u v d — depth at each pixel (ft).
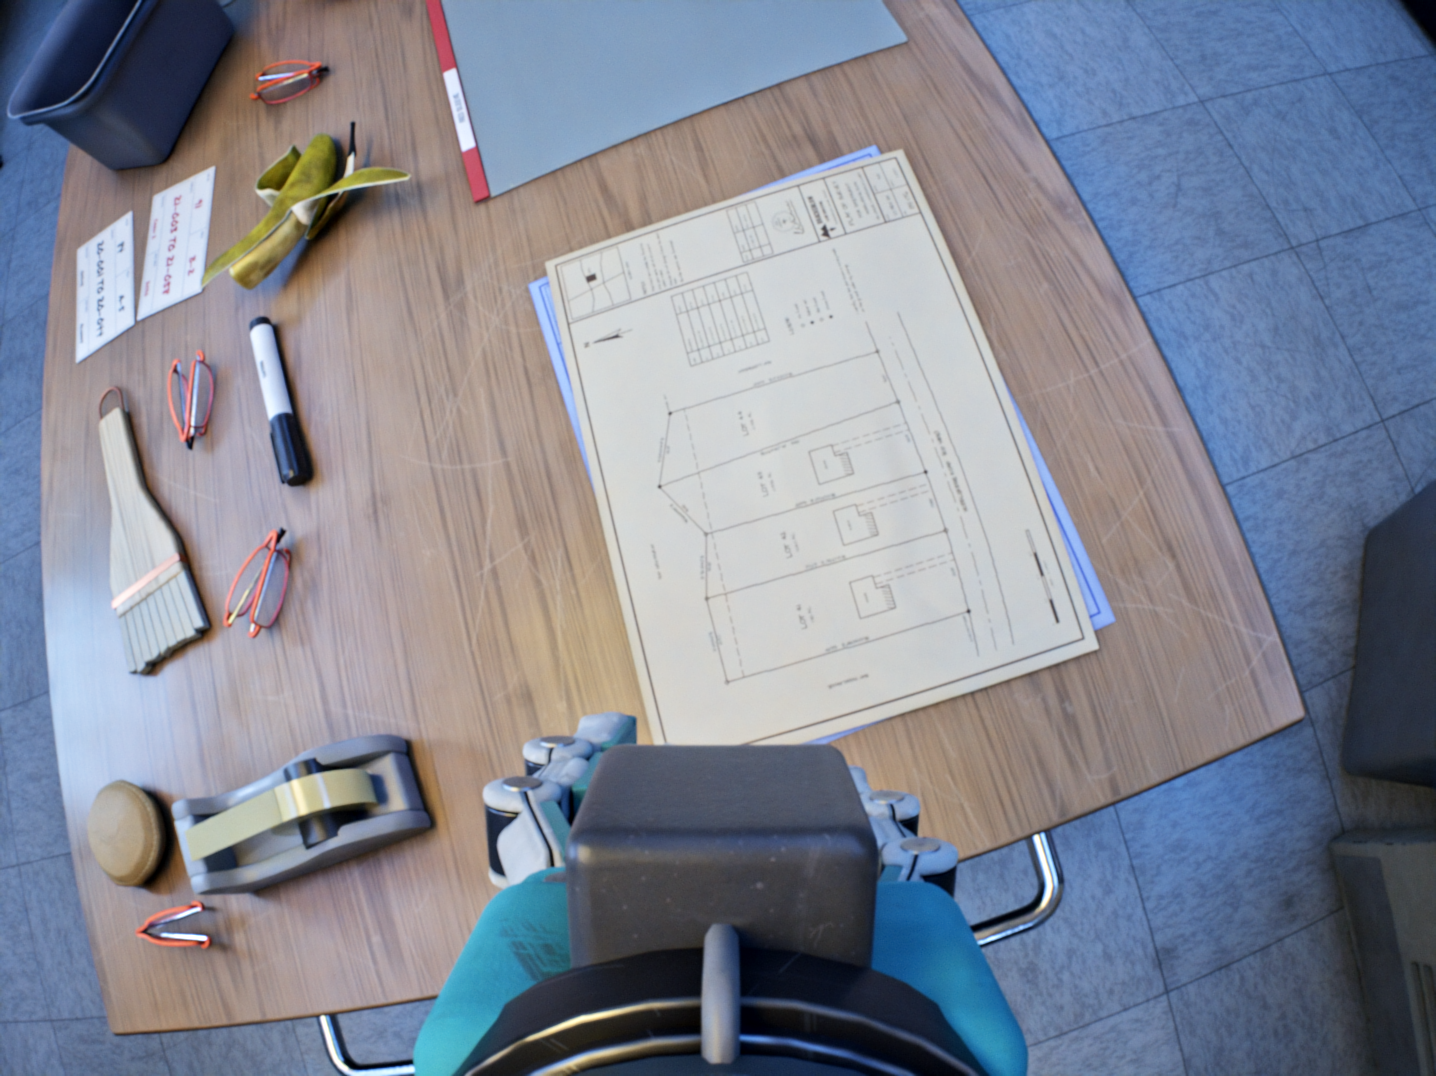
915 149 1.994
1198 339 4.329
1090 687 1.635
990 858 3.921
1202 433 4.209
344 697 1.914
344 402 2.107
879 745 1.686
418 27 2.421
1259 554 4.006
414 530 1.982
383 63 2.406
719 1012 0.269
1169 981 3.592
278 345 2.197
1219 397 4.234
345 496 2.040
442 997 0.338
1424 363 4.029
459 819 1.798
